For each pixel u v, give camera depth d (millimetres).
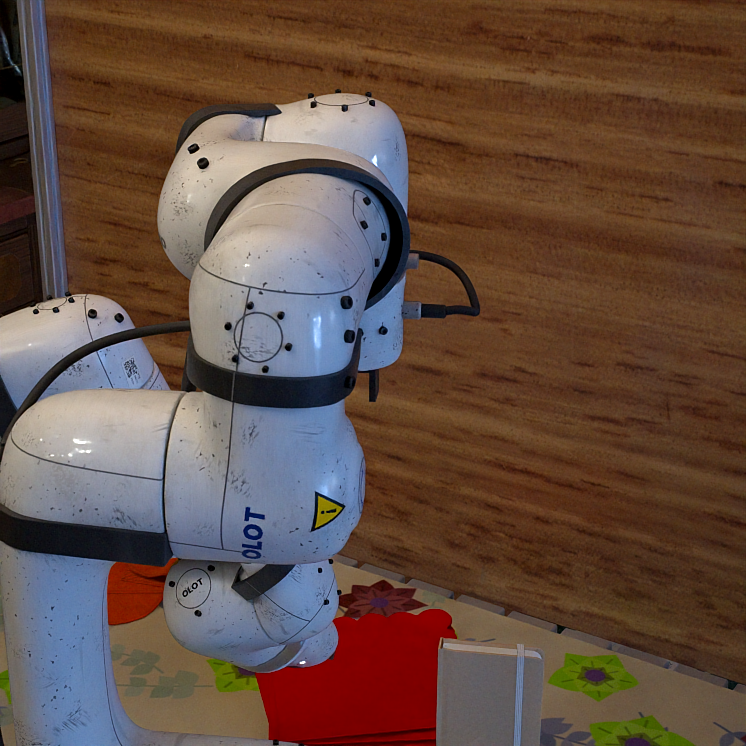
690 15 1200
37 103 1571
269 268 670
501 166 1333
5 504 723
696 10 1196
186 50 1472
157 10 1474
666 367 1315
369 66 1370
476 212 1362
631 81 1244
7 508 721
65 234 1641
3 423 993
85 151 1585
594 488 1395
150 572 1531
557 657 1417
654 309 1302
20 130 2886
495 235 1360
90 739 782
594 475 1390
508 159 1328
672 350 1306
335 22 1373
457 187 1364
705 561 1360
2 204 2605
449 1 1306
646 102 1243
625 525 1391
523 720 1189
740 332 1268
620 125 1262
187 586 1091
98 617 773
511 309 1377
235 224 704
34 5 1534
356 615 1481
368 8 1350
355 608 1492
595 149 1281
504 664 1171
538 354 1378
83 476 707
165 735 821
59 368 775
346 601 1504
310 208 720
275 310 669
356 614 1482
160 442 706
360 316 710
